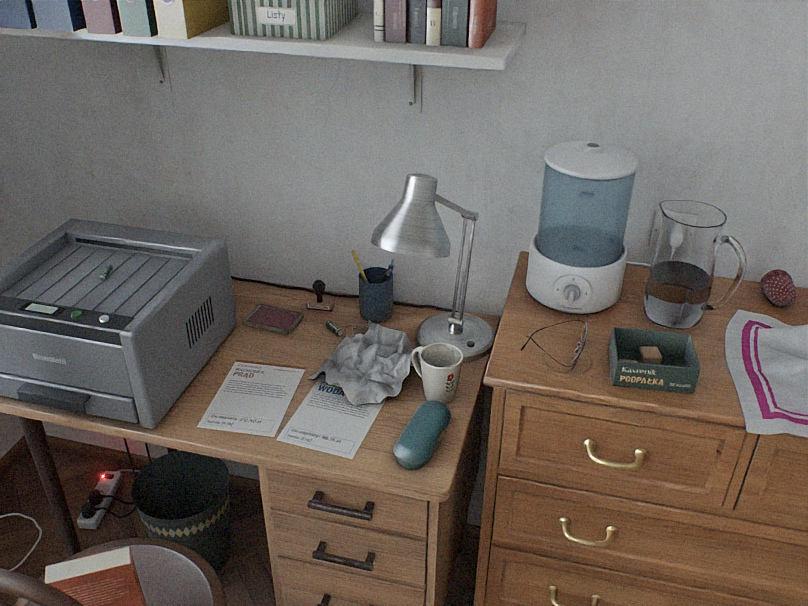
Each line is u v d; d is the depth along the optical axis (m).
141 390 1.341
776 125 1.389
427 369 1.422
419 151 1.597
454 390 1.461
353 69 1.542
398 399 1.480
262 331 1.671
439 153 1.588
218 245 1.541
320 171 1.682
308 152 1.665
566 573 1.478
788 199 1.452
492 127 1.530
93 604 1.298
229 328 1.639
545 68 1.444
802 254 1.500
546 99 1.473
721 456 1.236
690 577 1.393
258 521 2.186
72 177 1.867
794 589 1.345
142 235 1.578
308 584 1.543
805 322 1.407
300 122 1.633
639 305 1.453
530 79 1.461
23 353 1.372
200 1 1.300
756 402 1.210
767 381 1.241
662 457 1.274
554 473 1.346
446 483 1.295
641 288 1.505
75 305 1.404
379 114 1.578
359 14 1.454
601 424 1.271
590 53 1.408
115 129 1.762
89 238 1.585
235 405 1.460
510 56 1.247
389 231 1.253
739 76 1.362
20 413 1.458
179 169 1.774
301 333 1.666
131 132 1.755
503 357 1.311
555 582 1.499
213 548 1.968
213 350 1.579
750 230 1.503
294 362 1.577
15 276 1.466
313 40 1.283
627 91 1.427
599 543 1.356
